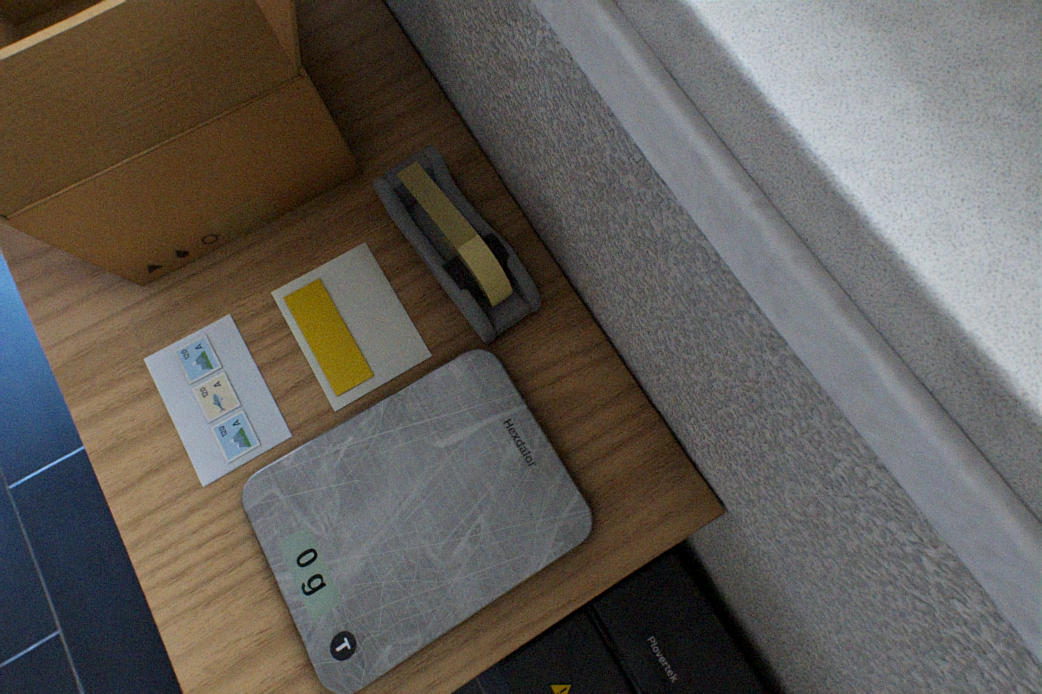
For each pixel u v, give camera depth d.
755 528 0.354
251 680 0.367
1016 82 0.117
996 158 0.113
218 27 0.270
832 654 0.357
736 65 0.120
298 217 0.445
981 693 0.219
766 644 0.515
